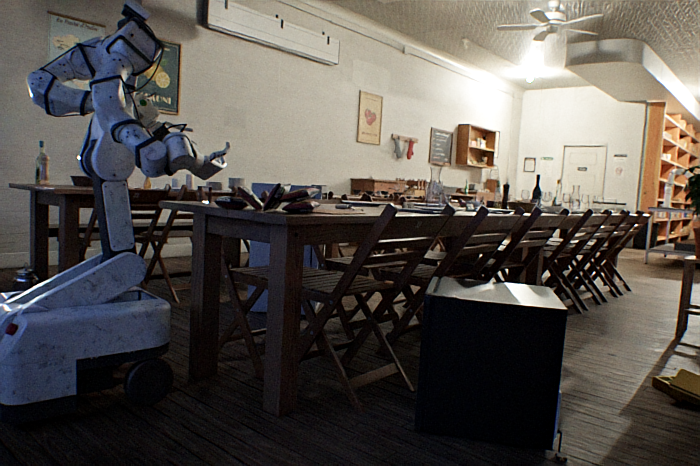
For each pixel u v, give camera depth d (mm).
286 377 1984
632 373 2705
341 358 2620
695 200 3465
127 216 2046
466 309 1830
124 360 1896
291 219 1777
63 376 1758
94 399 2015
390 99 8328
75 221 3258
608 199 10072
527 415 1810
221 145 6046
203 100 5805
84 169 2073
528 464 1723
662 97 9995
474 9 6897
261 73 6367
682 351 3163
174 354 2596
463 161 9929
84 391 1938
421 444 1825
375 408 2106
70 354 1767
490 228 2541
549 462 1742
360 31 7630
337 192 7619
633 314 4158
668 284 5852
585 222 3683
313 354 2374
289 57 6672
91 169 1990
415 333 3252
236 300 2455
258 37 6152
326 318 2103
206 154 5909
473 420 1853
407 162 8853
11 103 4395
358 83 7714
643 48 7736
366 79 7840
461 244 2465
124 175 1970
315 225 2035
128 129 1615
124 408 1957
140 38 1797
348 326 2912
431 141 9301
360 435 1867
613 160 10813
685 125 12220
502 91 11200
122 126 1612
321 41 6926
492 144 10701
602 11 6616
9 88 4371
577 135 11266
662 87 9145
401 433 1901
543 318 1775
